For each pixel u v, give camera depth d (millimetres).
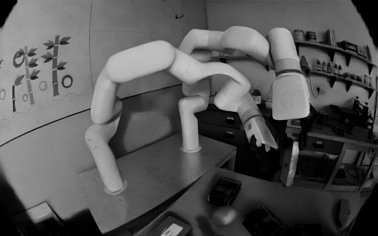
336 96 1052
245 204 387
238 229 304
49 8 423
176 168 761
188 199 441
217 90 2063
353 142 643
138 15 1005
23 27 310
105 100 457
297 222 255
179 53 432
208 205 409
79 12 622
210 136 1646
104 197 539
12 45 283
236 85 454
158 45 357
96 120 475
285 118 291
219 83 2013
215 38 493
